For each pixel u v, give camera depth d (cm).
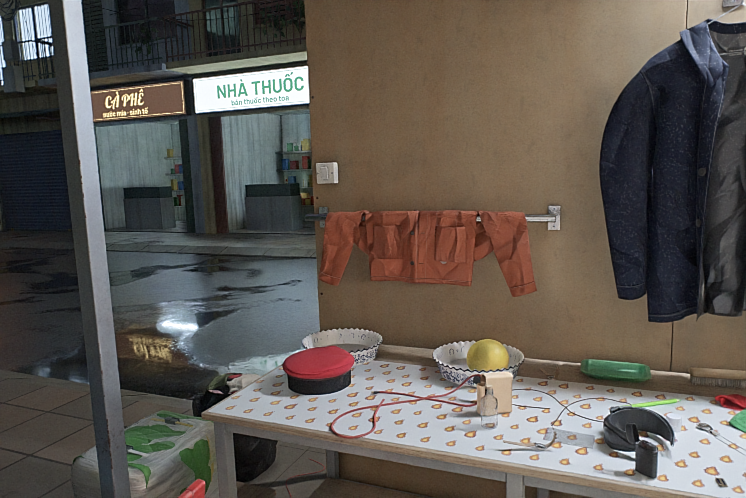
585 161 164.3
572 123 164.2
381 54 183.4
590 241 166.9
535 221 161.2
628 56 156.1
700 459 113.9
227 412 143.9
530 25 164.7
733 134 141.1
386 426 133.1
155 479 174.4
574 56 161.4
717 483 105.1
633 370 163.2
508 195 174.2
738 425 126.4
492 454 118.5
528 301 176.5
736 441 120.8
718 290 148.0
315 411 142.8
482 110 173.6
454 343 177.2
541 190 170.2
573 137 164.6
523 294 162.5
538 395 148.4
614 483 106.7
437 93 178.2
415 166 184.4
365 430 131.4
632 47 155.4
